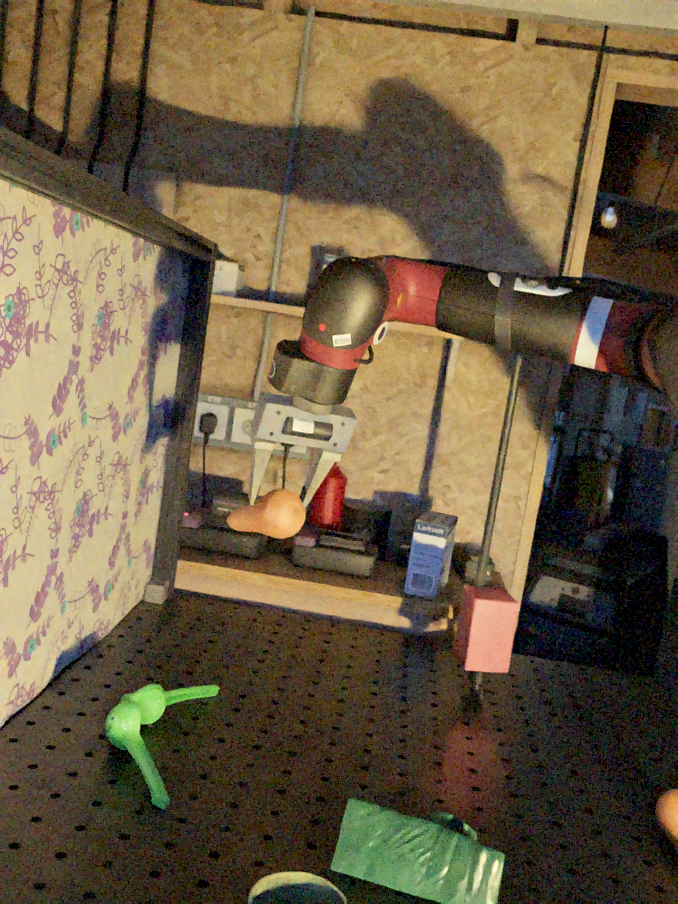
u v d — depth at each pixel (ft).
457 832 3.062
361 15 6.936
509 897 3.059
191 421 5.576
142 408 4.966
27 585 3.764
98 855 2.950
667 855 3.491
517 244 6.705
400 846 3.041
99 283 4.044
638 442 27.141
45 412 3.655
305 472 7.074
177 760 3.656
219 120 6.790
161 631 5.112
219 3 7.022
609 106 6.510
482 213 6.700
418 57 6.601
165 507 5.643
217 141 6.811
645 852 3.489
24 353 3.353
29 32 6.837
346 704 4.474
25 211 3.179
